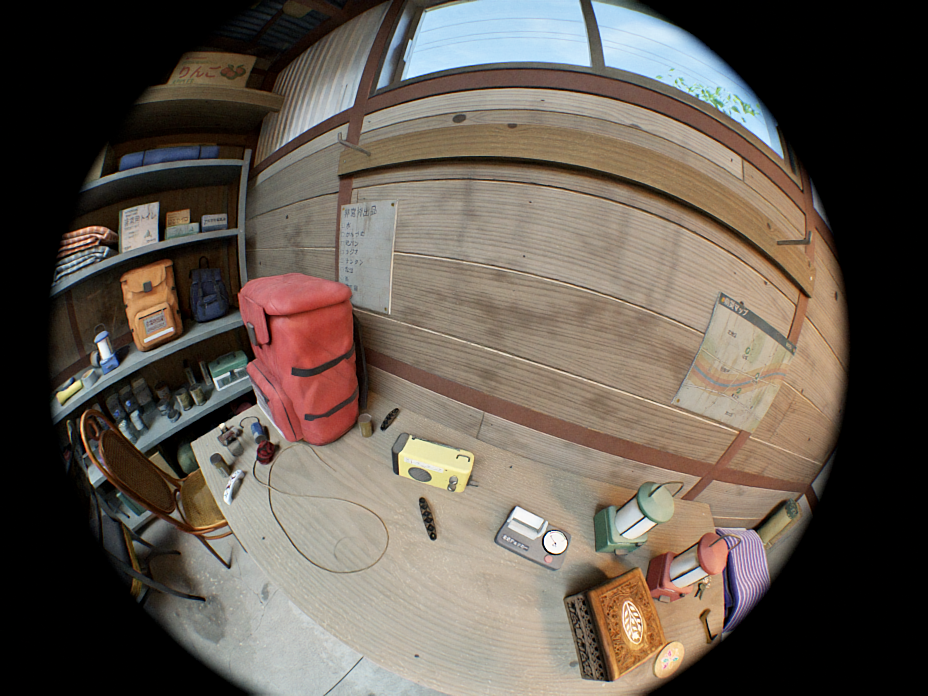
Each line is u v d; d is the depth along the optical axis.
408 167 0.420
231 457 0.378
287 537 0.272
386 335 0.628
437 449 0.454
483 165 0.358
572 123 0.249
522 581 0.265
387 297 0.572
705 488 0.319
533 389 0.490
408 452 0.436
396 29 0.210
